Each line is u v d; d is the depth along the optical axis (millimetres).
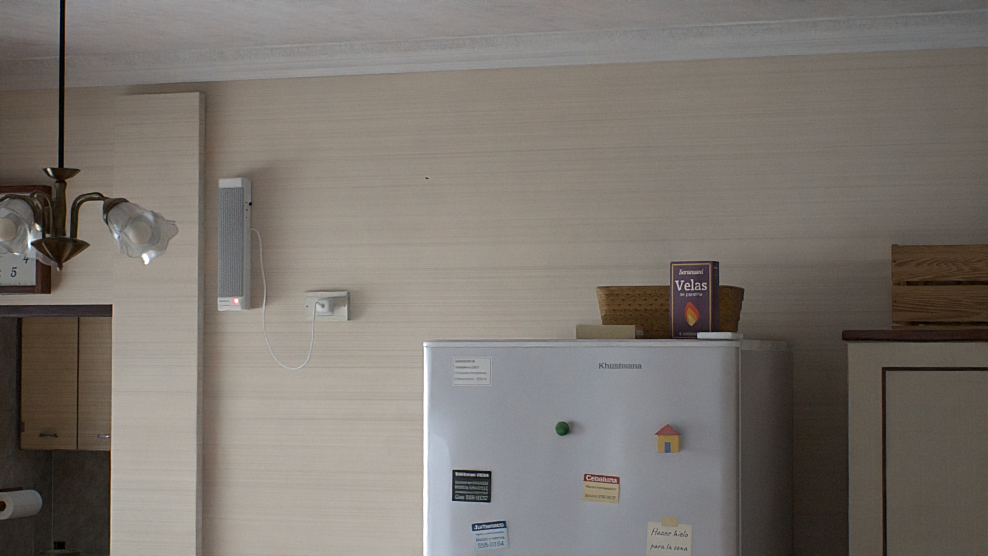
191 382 5294
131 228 4056
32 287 5436
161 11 4709
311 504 5216
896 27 4772
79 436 8372
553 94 5056
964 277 4374
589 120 5025
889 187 4793
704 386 4203
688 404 4212
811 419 4830
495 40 5046
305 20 4829
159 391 5321
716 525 4185
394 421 5154
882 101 4805
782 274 4863
